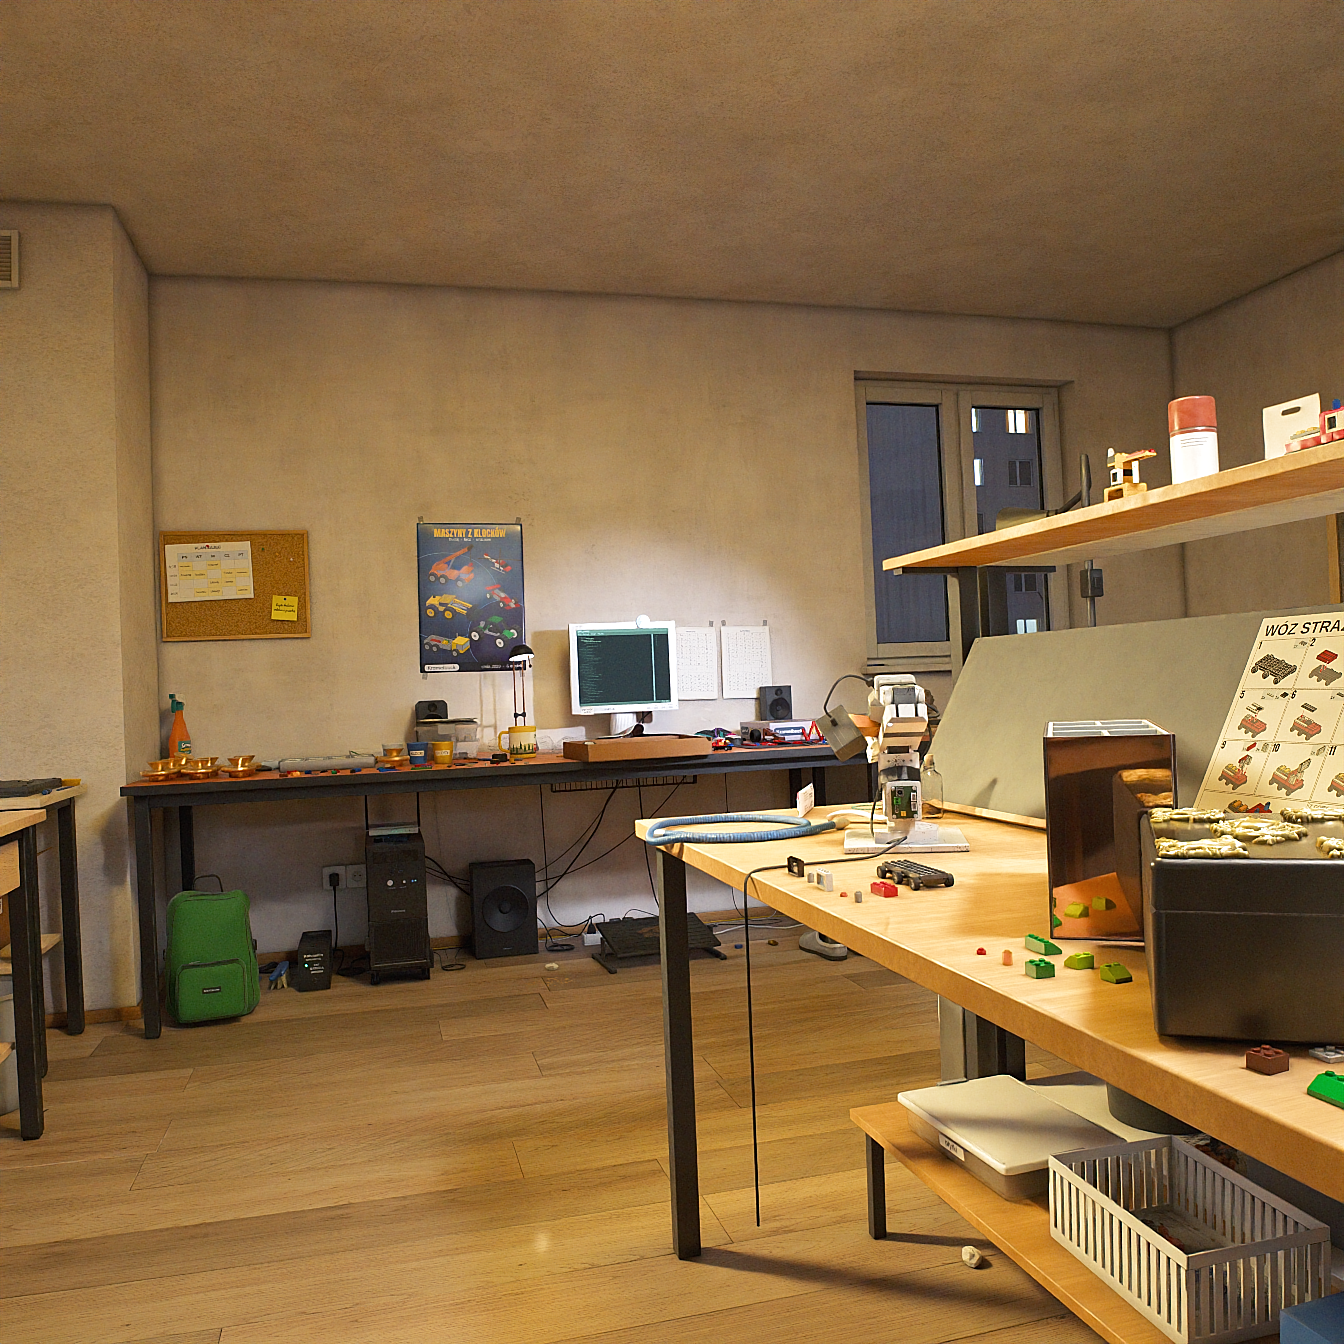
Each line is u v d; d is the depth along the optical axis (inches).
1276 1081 22.98
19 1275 71.58
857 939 40.10
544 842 167.88
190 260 151.80
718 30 103.18
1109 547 69.65
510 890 158.05
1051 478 198.66
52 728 130.35
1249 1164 58.72
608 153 127.00
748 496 179.09
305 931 159.75
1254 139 127.75
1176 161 133.27
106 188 128.74
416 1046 118.45
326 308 162.50
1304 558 174.05
